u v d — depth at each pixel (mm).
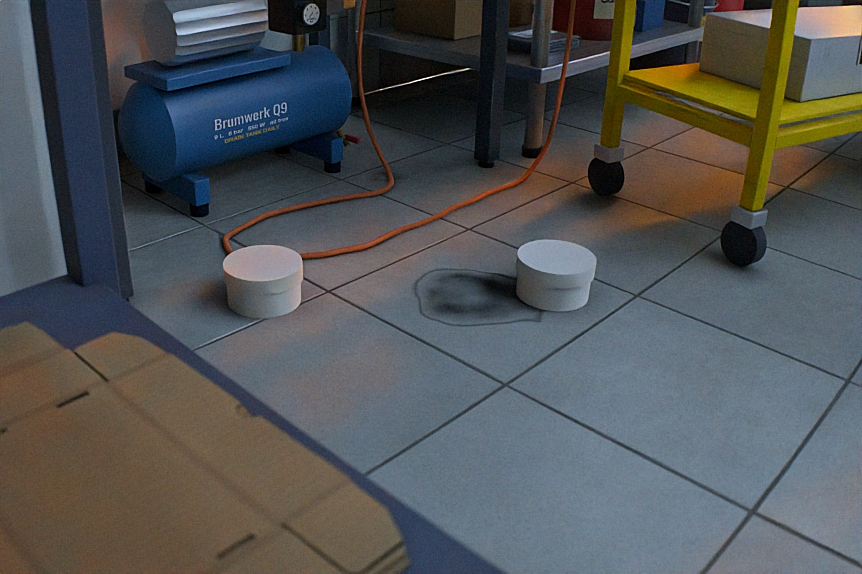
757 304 1045
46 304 768
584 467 773
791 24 993
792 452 768
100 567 459
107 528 489
